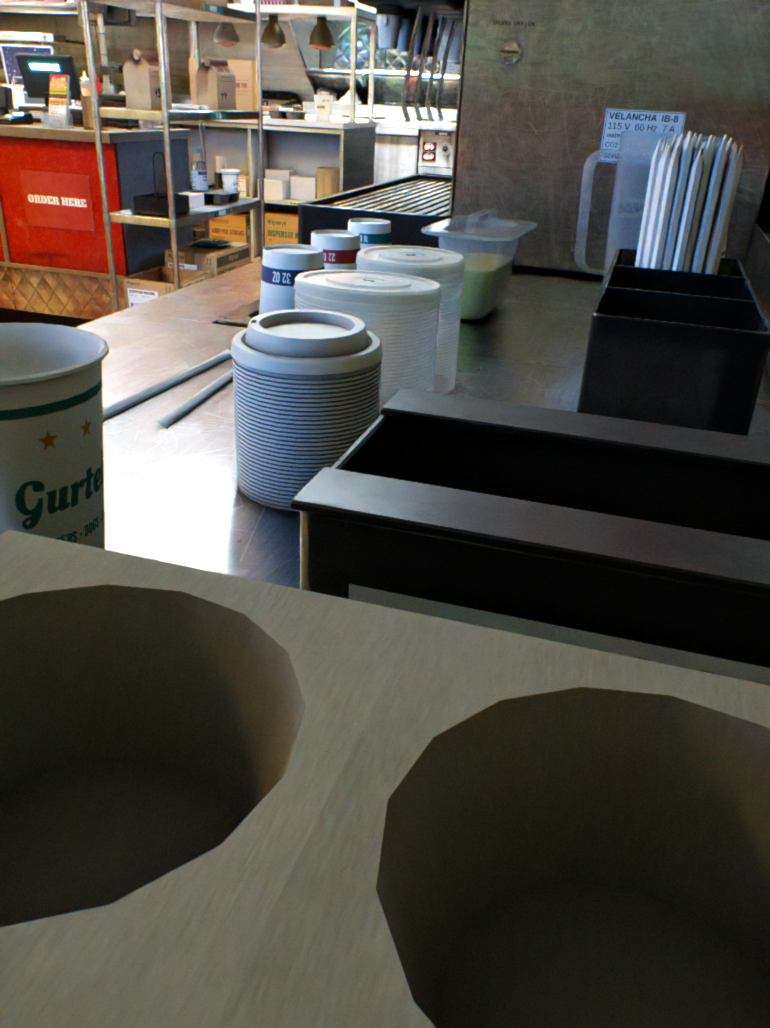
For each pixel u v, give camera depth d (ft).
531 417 1.214
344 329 1.751
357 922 0.382
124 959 0.360
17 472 1.113
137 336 2.871
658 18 3.706
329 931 0.376
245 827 0.429
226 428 2.136
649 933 0.542
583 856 0.571
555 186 4.120
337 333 1.720
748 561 0.854
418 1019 0.344
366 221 3.992
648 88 3.830
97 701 0.646
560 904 0.558
